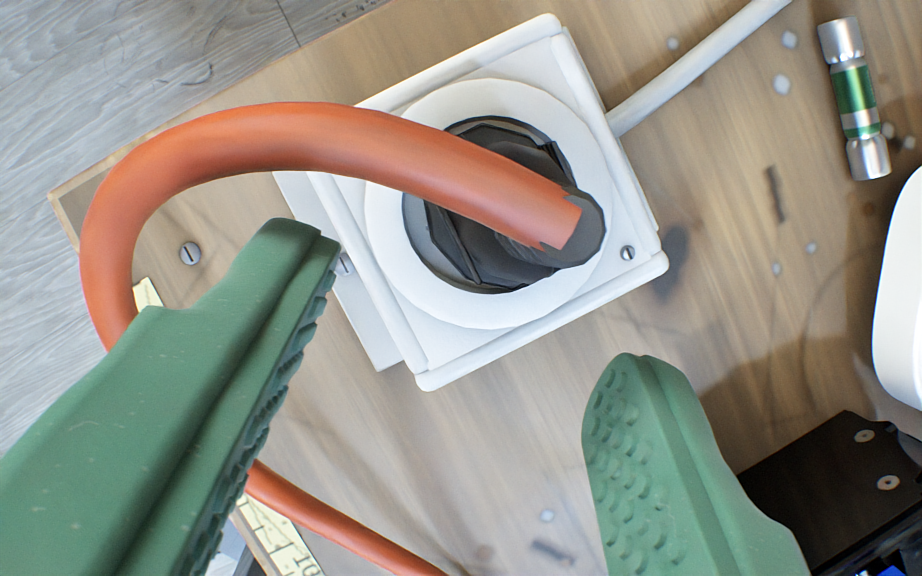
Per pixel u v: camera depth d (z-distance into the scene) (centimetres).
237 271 7.7
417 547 22.7
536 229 7.9
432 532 22.7
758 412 22.9
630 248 16.4
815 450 21.9
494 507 22.7
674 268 21.8
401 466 22.2
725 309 22.2
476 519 22.7
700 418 8.8
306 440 21.9
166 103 99.8
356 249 16.0
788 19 20.8
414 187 7.9
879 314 21.1
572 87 15.8
